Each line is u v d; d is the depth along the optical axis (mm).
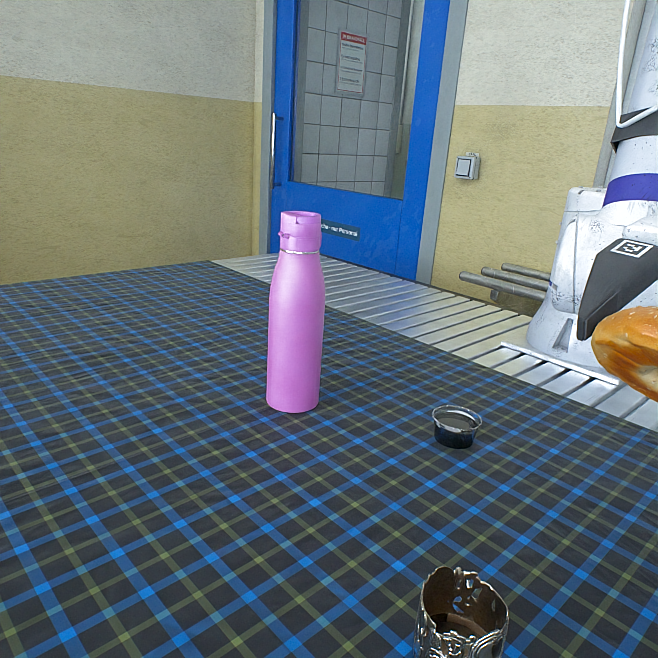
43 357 844
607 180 1628
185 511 530
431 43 1904
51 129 2108
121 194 2363
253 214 2848
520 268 1730
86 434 647
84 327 975
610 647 416
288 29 2417
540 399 817
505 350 1005
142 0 2193
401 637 412
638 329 266
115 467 590
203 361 869
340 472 608
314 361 714
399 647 404
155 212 2491
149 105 2333
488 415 758
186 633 403
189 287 1256
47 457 599
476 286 1939
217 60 2479
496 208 1826
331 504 554
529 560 497
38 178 2127
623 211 508
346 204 2354
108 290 1194
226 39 2479
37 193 2140
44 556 465
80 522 507
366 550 496
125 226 2416
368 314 1155
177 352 896
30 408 696
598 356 312
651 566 500
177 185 2525
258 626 413
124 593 434
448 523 538
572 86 1578
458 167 1851
